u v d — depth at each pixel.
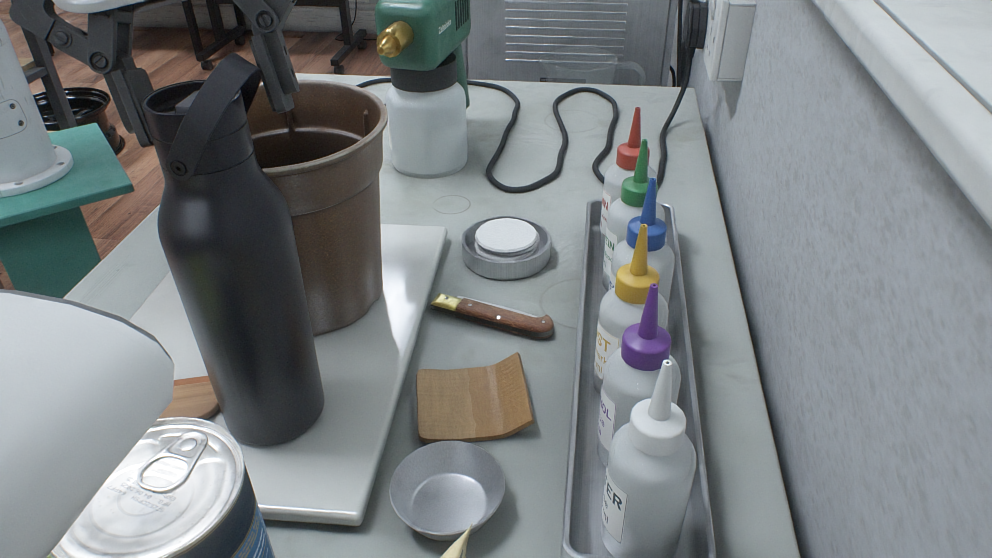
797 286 0.549
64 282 0.927
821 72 0.525
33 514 0.173
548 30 1.222
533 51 1.247
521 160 0.865
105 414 0.194
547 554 0.437
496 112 0.983
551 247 0.710
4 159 0.826
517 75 1.276
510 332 0.606
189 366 0.552
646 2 1.178
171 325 0.593
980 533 0.283
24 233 0.872
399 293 0.625
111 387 0.197
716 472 0.485
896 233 0.379
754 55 0.756
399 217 0.760
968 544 0.291
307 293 0.549
